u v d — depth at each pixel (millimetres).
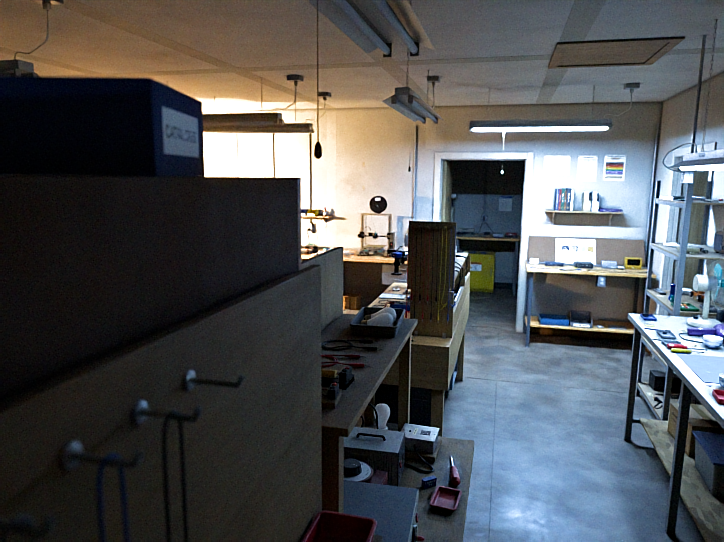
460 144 6284
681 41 3232
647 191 5878
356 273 6849
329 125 6630
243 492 742
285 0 2559
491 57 3717
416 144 6408
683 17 2755
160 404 547
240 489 732
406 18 1619
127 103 616
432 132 6340
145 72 4385
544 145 6061
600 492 3167
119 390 486
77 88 613
